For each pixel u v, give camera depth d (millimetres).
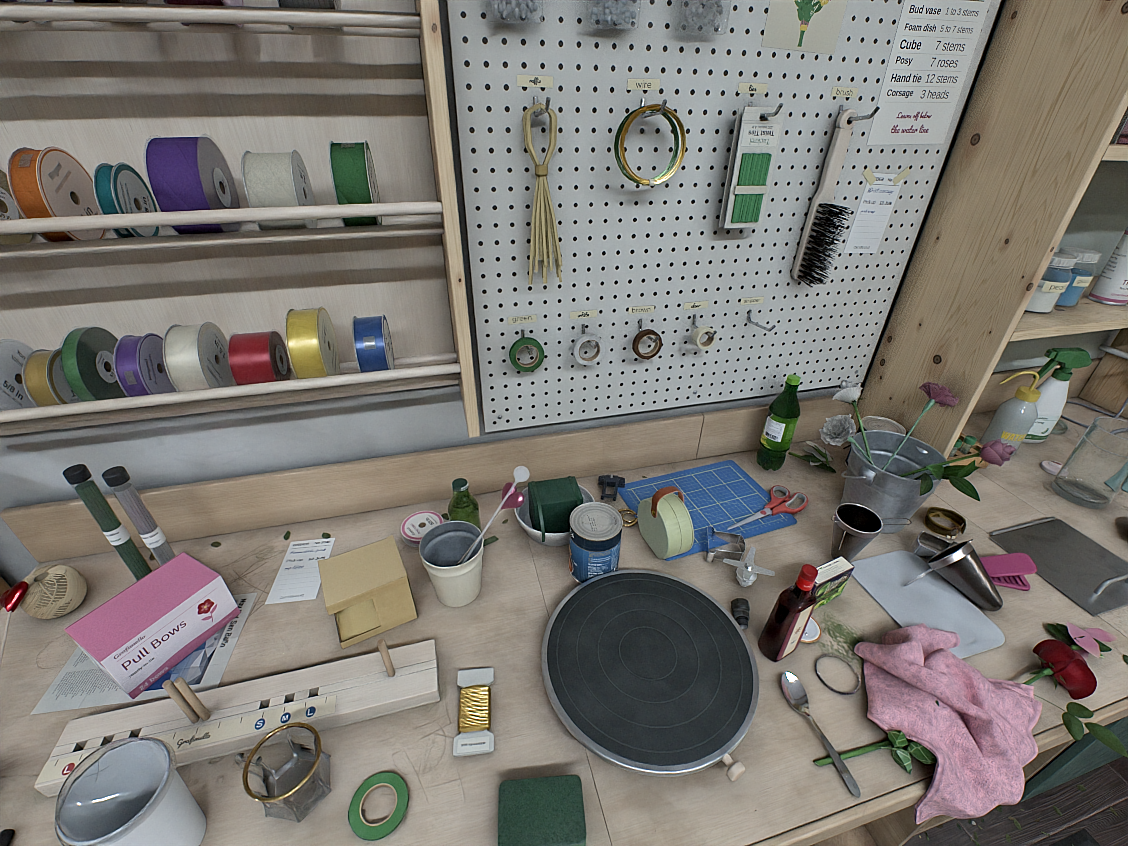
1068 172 719
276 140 632
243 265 697
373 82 627
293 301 740
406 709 645
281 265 710
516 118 674
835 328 1018
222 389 611
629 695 624
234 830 531
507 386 892
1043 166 748
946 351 942
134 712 608
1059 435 1229
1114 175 1021
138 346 608
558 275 769
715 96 724
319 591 807
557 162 717
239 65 584
